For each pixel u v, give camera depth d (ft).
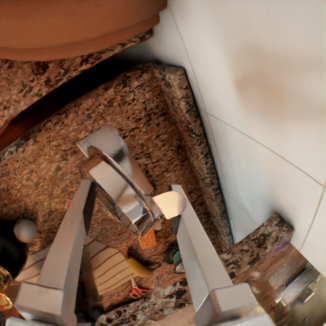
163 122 1.307
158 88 1.192
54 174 1.163
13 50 0.636
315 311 7.791
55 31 0.568
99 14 0.581
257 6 0.366
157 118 1.278
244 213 1.232
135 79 1.118
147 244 1.724
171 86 0.996
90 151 0.442
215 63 0.682
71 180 1.217
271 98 0.523
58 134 1.073
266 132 0.631
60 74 0.884
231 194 1.288
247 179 0.953
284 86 0.450
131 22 0.690
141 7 0.642
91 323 1.062
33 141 1.027
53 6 0.484
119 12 0.614
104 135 0.547
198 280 0.239
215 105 0.868
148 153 1.366
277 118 0.543
